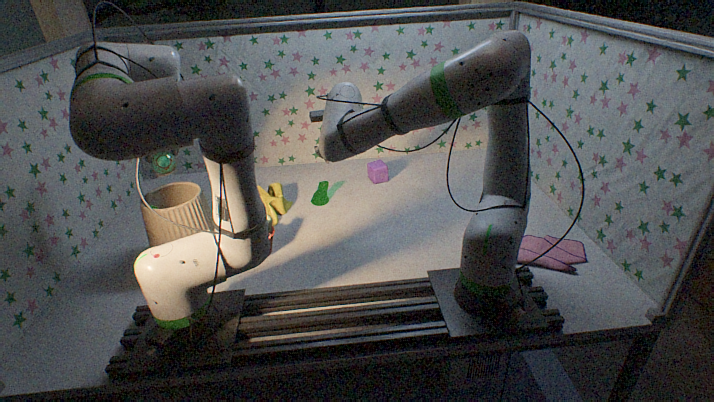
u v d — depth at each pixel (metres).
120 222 1.608
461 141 2.019
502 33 0.862
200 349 0.993
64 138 1.376
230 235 0.916
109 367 0.967
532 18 1.618
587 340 1.072
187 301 0.947
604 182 1.276
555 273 1.232
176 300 0.929
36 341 1.099
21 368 1.024
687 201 0.978
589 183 1.352
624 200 1.194
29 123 1.219
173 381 0.986
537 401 1.489
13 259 1.113
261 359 0.995
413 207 1.598
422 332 1.013
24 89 1.210
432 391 1.545
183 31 1.628
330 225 1.518
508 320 1.003
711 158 0.905
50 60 1.338
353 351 1.010
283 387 1.590
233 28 1.666
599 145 1.284
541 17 1.552
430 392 1.542
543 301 1.114
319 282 1.250
